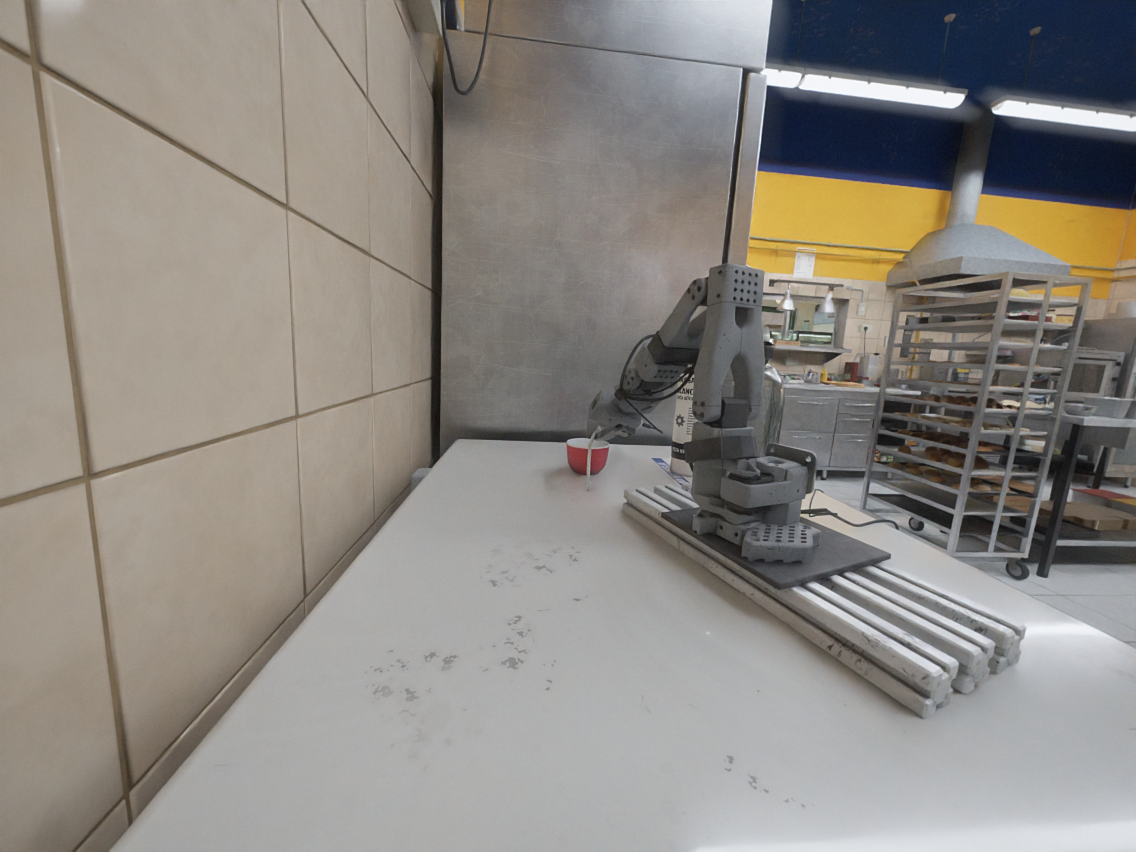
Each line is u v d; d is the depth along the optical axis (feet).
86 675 0.734
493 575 1.215
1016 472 7.384
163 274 0.852
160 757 0.901
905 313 14.677
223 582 1.059
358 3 1.683
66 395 0.684
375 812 0.588
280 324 1.255
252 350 1.133
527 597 1.117
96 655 0.749
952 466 7.451
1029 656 0.996
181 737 0.951
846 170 13.722
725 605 1.132
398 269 2.309
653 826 0.591
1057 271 12.206
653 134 2.983
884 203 14.010
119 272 0.762
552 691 0.814
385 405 2.194
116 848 0.535
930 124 13.739
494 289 3.049
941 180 14.066
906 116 13.627
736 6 2.902
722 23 2.910
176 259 0.882
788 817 0.613
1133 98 12.267
